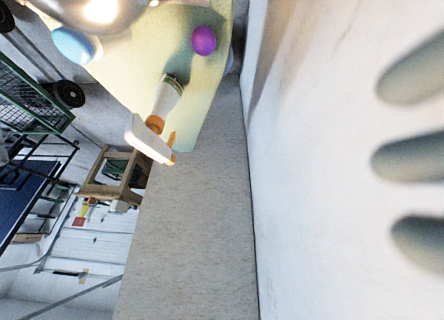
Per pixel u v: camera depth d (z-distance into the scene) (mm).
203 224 459
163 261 391
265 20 364
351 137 116
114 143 1878
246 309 338
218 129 693
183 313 327
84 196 1488
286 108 252
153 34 198
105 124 1520
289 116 241
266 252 327
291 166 233
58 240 2949
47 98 844
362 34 101
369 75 98
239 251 419
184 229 446
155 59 233
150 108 337
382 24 85
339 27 123
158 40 206
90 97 1180
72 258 2782
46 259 2726
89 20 61
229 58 791
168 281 364
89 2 54
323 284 137
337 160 133
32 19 664
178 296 347
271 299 271
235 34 799
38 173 1298
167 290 353
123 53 220
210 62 242
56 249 2844
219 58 235
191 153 610
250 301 349
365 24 97
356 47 107
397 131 80
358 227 105
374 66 93
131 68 245
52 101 873
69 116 1007
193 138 453
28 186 1339
